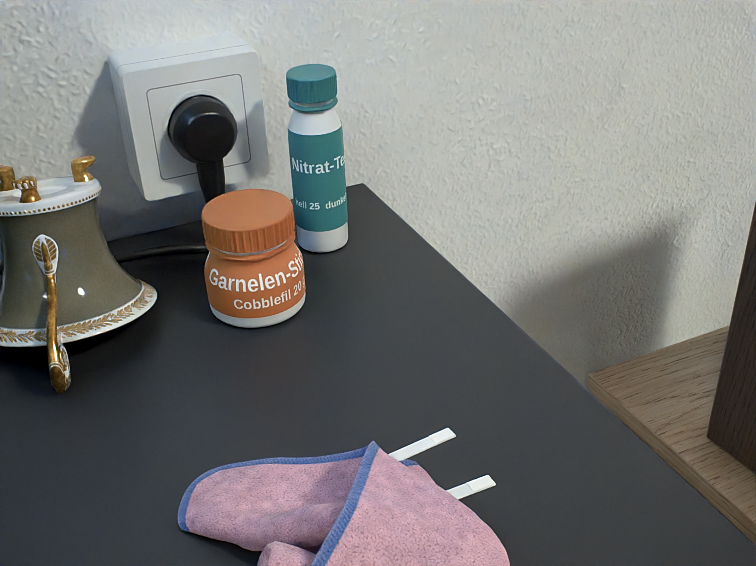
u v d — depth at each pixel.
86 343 0.484
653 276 0.834
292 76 0.506
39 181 0.490
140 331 0.492
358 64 0.605
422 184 0.674
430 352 0.467
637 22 0.688
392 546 0.311
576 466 0.392
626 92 0.716
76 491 0.389
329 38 0.588
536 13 0.646
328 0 0.575
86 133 0.549
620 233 0.789
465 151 0.676
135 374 0.459
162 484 0.391
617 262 0.805
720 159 0.798
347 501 0.318
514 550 0.353
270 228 0.463
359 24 0.592
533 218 0.737
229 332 0.489
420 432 0.414
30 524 0.374
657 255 0.823
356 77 0.609
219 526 0.355
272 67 0.580
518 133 0.690
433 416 0.423
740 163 0.812
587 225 0.767
